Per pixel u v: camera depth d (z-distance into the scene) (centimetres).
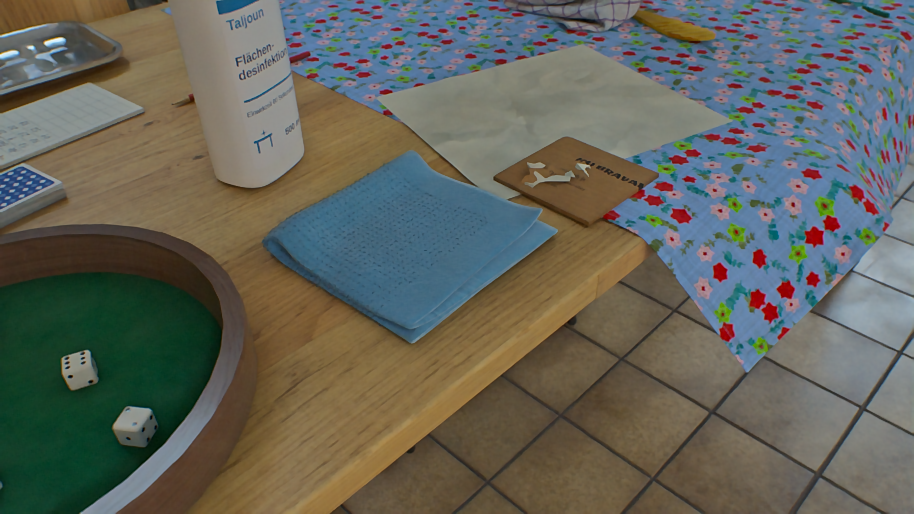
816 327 152.5
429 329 46.3
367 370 43.8
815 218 58.1
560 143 64.8
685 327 153.0
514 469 125.3
